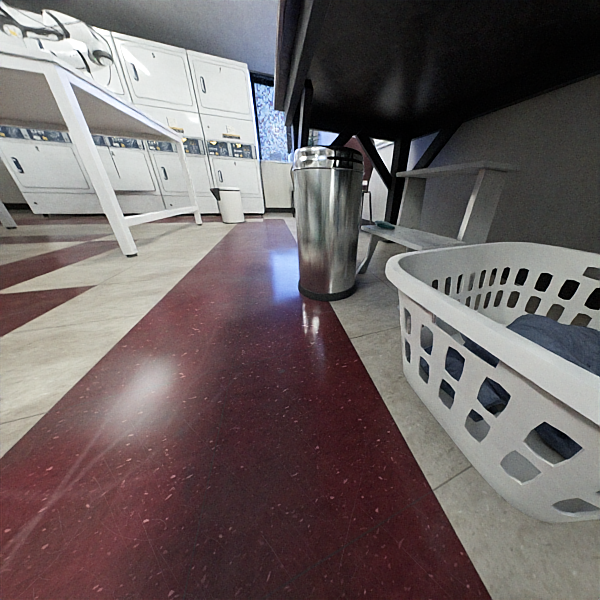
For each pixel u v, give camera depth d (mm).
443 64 701
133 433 306
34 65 743
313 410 347
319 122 1169
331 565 203
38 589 186
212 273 906
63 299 660
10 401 346
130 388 375
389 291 790
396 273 312
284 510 237
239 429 316
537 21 521
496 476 248
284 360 449
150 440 298
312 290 707
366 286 827
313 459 283
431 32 567
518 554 213
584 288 472
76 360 431
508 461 285
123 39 2035
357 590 190
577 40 578
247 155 2784
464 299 529
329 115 1173
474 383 237
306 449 294
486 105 863
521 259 559
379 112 1122
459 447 300
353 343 507
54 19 1124
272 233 1831
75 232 1615
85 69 1390
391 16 520
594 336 333
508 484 236
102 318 571
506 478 235
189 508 236
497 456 236
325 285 684
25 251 1119
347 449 296
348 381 403
